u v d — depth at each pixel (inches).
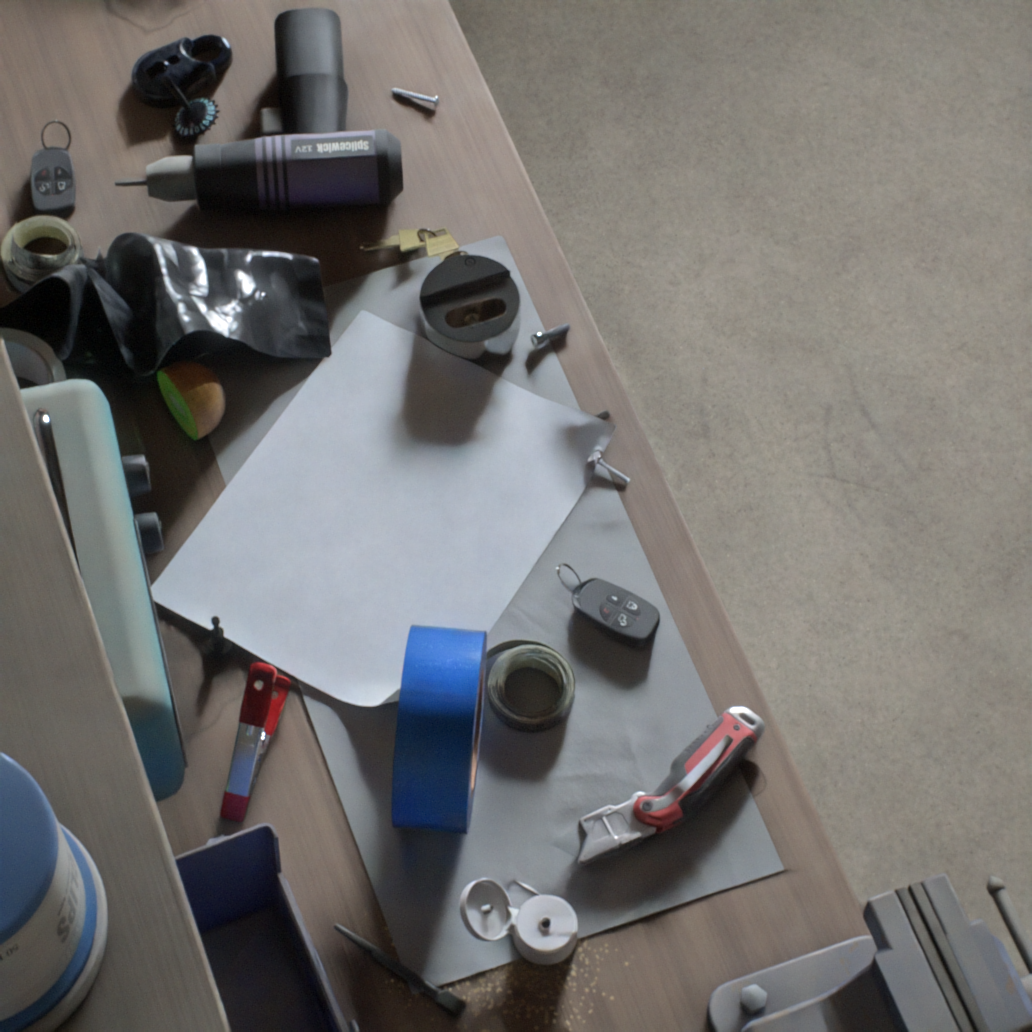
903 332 121.23
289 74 81.92
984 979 65.13
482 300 78.80
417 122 83.56
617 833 71.58
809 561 115.58
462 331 78.23
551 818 72.35
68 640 54.75
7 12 85.56
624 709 73.93
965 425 118.90
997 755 111.26
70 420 71.19
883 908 65.99
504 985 70.14
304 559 76.09
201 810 72.46
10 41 85.00
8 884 47.59
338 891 71.37
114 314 77.20
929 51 128.93
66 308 79.82
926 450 118.27
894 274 122.74
